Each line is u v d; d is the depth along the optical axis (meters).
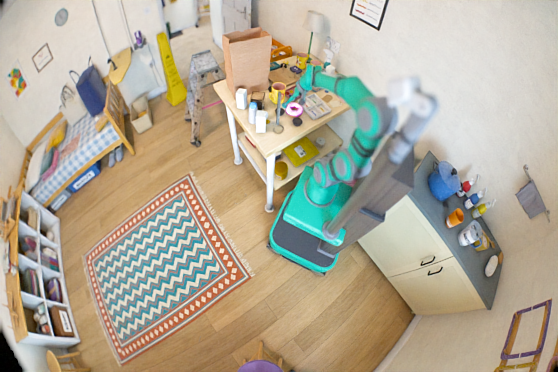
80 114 1.410
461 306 0.739
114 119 1.432
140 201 1.577
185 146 1.978
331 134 1.830
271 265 1.465
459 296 0.748
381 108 0.436
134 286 1.155
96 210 1.413
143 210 1.529
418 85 0.315
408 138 0.352
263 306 1.286
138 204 1.557
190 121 2.172
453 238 0.755
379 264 1.403
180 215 1.571
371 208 0.714
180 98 2.332
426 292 1.014
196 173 1.822
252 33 1.026
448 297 0.834
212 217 1.608
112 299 1.023
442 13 0.619
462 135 0.839
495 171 0.694
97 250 1.205
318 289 1.392
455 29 0.607
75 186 1.408
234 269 1.404
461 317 0.747
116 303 1.019
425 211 0.830
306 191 0.986
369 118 0.457
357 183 0.958
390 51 1.019
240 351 1.071
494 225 0.759
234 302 1.274
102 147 1.441
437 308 0.947
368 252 1.473
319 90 1.293
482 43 0.511
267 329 1.192
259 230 1.608
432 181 0.883
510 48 0.377
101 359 0.647
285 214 0.914
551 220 0.317
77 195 1.428
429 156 1.040
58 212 1.231
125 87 1.946
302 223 0.900
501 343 0.284
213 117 2.242
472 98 0.699
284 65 1.422
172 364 0.893
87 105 1.318
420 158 1.180
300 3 1.380
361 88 0.505
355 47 1.221
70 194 1.384
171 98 2.284
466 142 0.829
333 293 1.380
